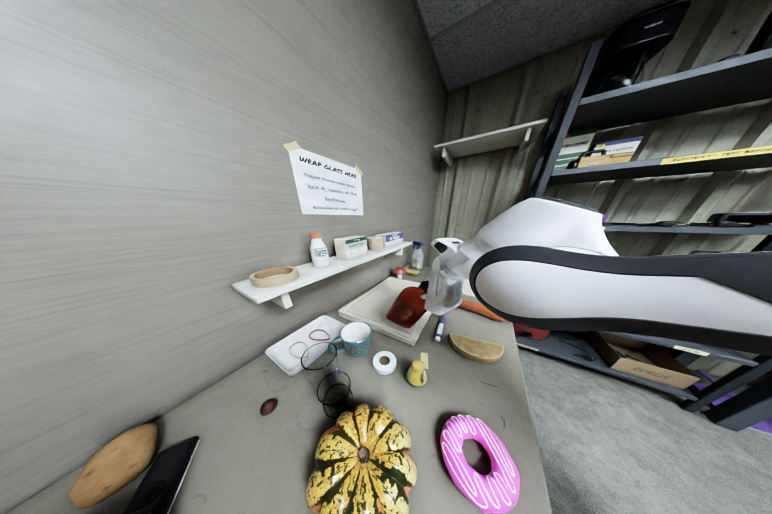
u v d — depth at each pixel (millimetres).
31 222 188
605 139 895
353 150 561
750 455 690
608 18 716
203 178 291
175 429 290
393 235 763
